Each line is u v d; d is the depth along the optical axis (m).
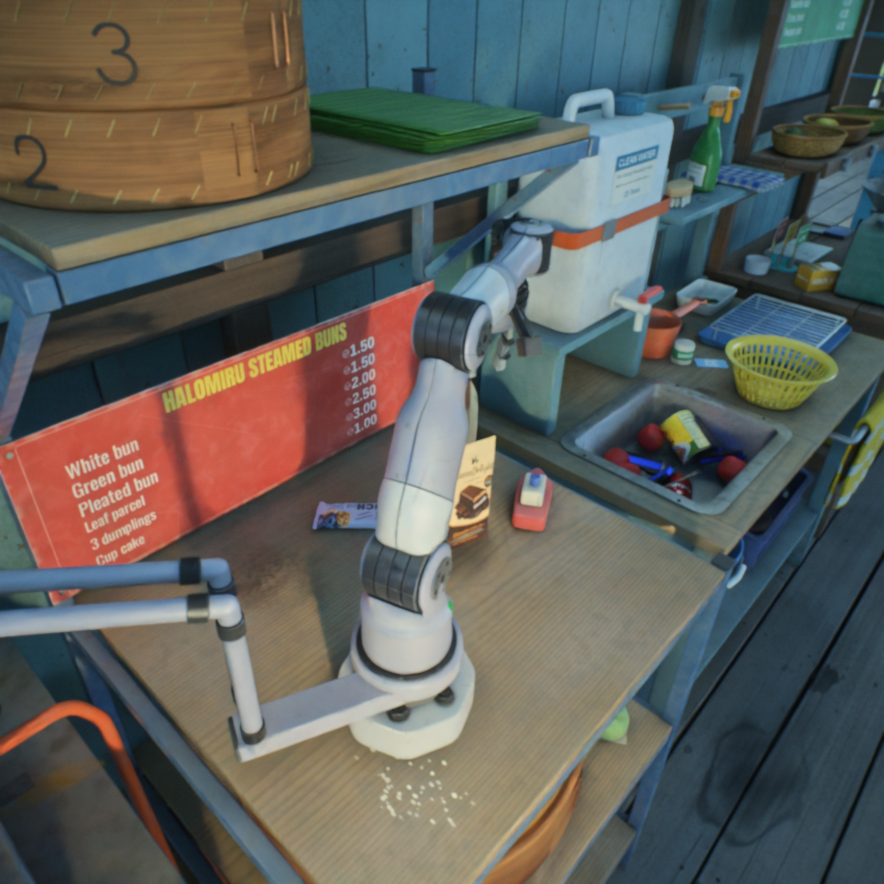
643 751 1.150
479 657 0.859
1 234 0.520
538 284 1.352
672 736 1.216
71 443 0.825
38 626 0.506
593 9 1.528
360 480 1.146
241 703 0.612
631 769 1.124
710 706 1.801
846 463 1.715
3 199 0.552
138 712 0.806
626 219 1.323
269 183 0.577
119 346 0.980
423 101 0.861
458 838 0.681
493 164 0.757
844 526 2.394
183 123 0.510
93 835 0.735
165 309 1.010
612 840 1.363
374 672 0.715
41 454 0.803
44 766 0.796
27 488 0.807
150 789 1.099
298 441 1.102
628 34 1.660
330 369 1.092
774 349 1.785
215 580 0.585
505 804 0.709
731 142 1.894
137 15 0.466
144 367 1.072
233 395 0.972
